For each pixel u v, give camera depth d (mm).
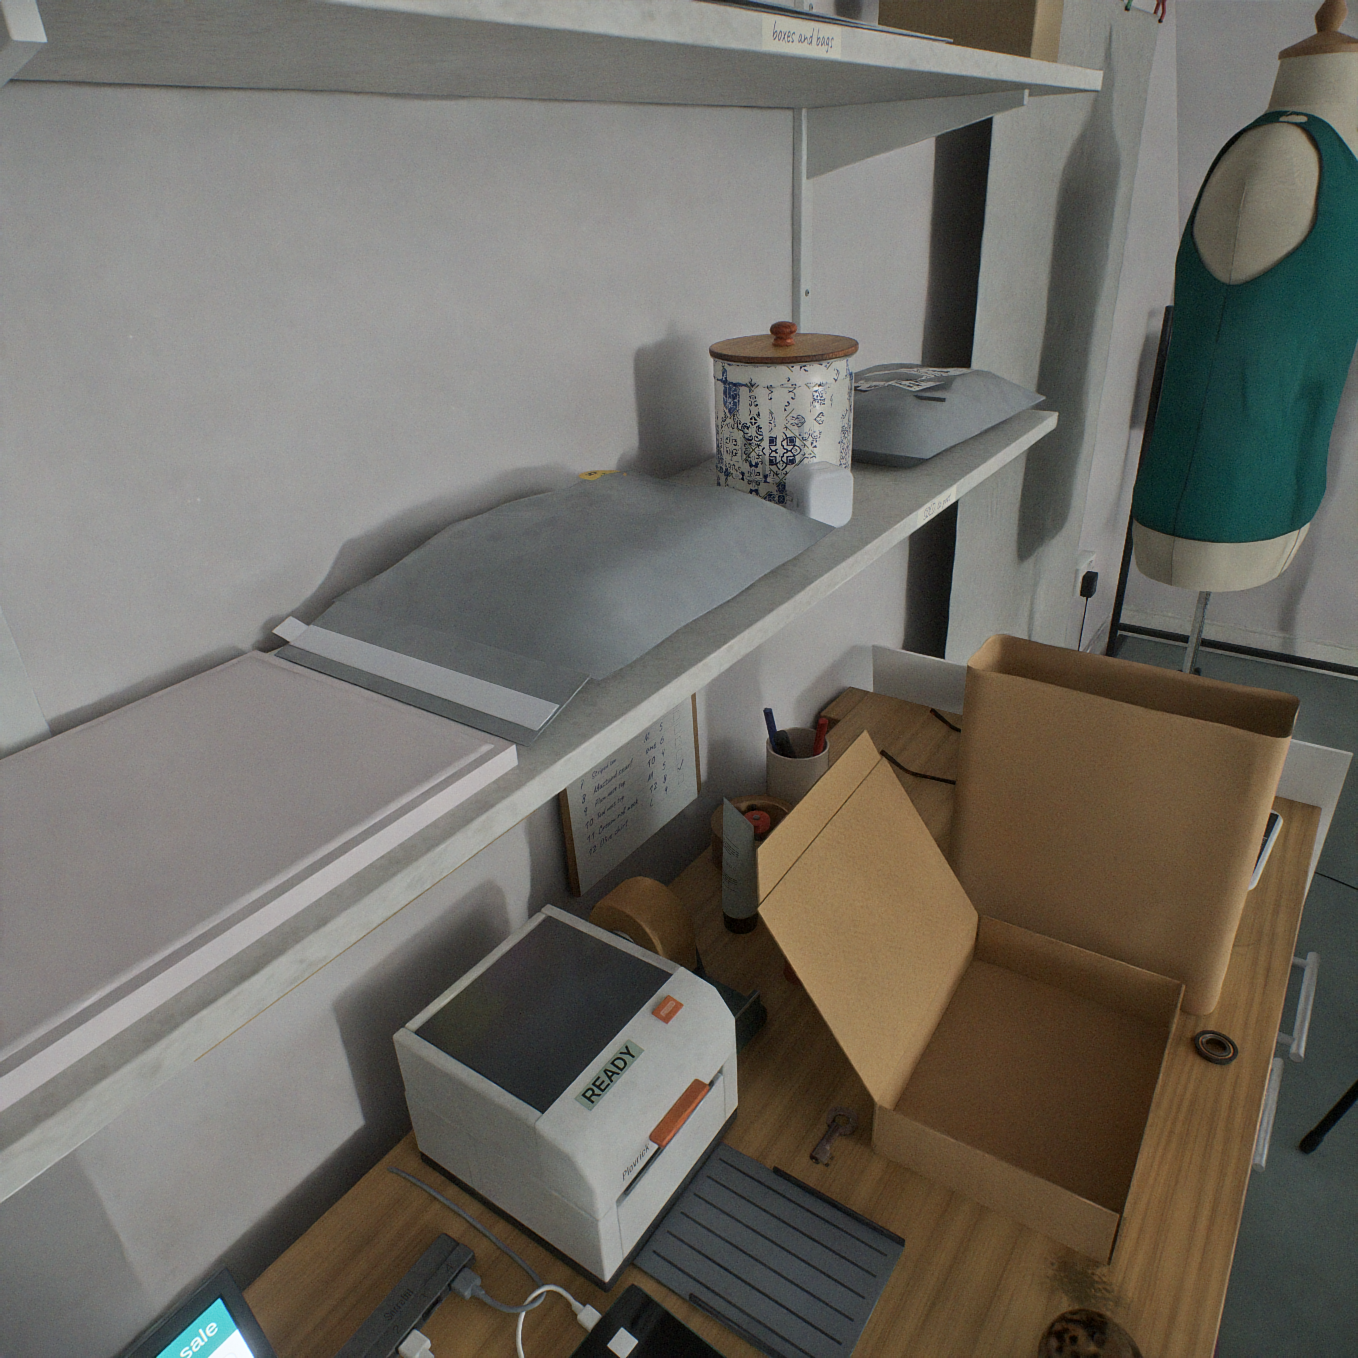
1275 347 1386
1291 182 1295
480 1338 675
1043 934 953
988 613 1746
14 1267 611
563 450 855
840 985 780
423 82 570
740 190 982
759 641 659
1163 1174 759
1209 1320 664
